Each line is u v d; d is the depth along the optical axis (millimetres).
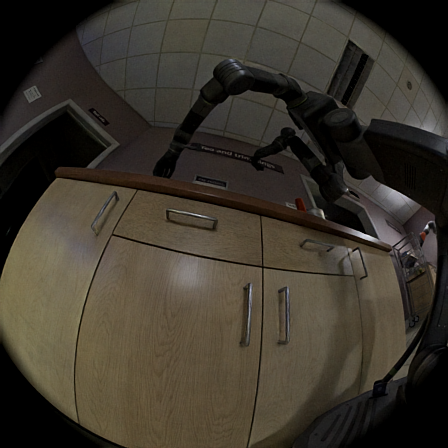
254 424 139
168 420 120
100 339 191
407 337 570
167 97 1668
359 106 1286
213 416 149
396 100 802
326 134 443
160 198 443
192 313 288
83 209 348
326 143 485
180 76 1407
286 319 284
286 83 370
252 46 1005
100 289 254
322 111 386
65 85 591
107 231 337
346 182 2516
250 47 1022
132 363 188
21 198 1936
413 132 109
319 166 495
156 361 207
